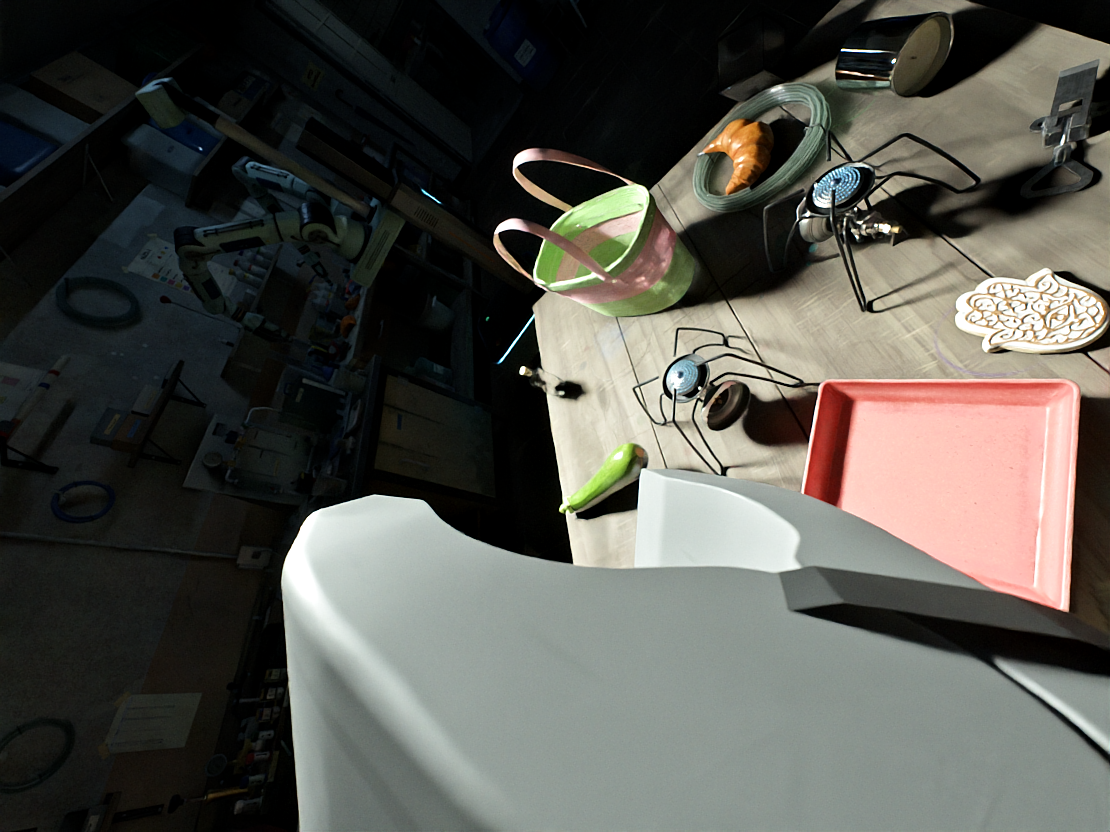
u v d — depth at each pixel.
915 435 0.403
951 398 0.389
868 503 0.413
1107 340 0.339
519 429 2.272
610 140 2.582
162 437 1.773
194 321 2.115
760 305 0.584
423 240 3.167
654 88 2.406
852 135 0.566
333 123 3.940
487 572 0.055
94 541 1.466
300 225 1.490
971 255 0.425
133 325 1.919
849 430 0.446
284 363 2.330
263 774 1.182
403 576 0.054
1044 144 0.406
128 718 1.326
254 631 1.625
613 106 2.700
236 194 2.719
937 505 0.375
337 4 5.502
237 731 1.454
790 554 0.072
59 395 1.619
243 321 1.795
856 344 0.477
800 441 0.487
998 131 0.442
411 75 4.965
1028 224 0.400
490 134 4.570
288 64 3.710
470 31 3.700
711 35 2.168
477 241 1.866
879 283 0.480
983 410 0.374
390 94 4.121
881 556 0.063
